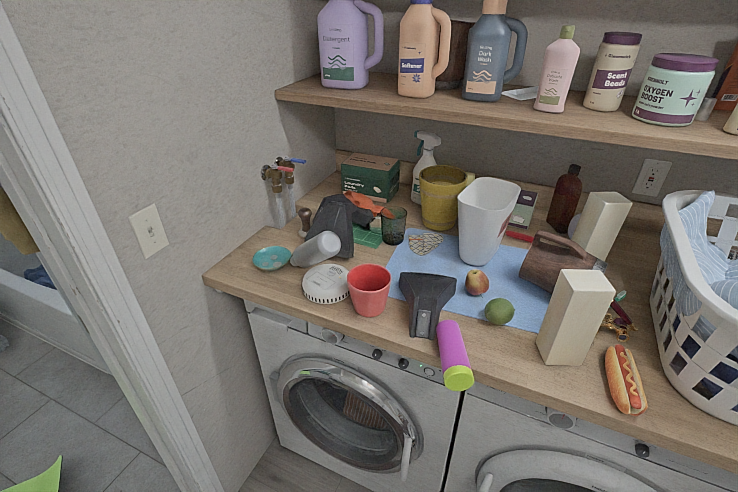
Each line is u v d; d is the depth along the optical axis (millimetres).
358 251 1197
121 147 816
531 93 1140
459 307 992
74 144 734
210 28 944
